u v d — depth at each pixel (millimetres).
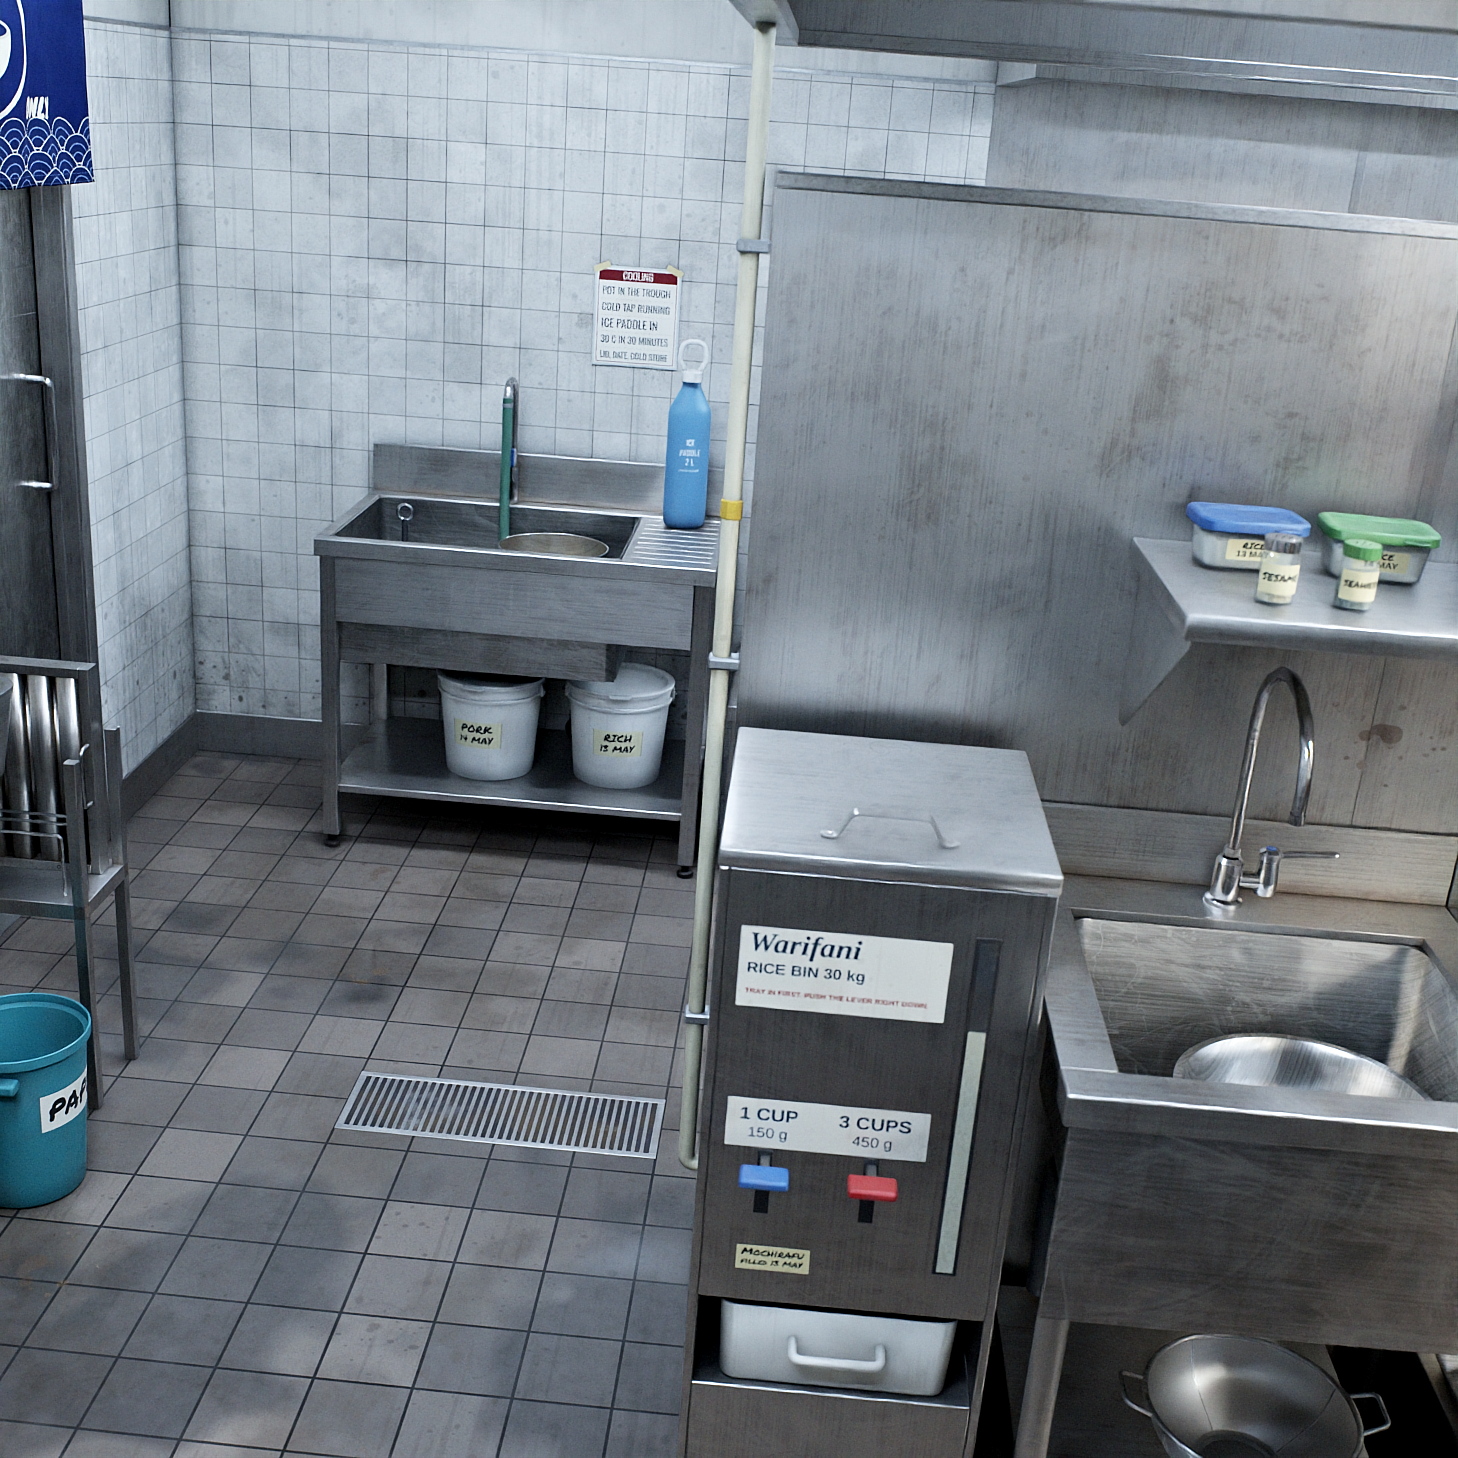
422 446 4496
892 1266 2078
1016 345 2148
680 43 4148
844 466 2215
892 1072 1985
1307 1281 1895
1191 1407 2328
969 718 2322
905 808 2043
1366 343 2120
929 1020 1958
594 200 4285
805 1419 2166
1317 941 2265
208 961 3710
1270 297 2109
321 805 4553
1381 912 2319
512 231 4323
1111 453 2187
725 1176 2048
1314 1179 1850
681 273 4329
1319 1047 2217
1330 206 4179
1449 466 2165
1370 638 1866
